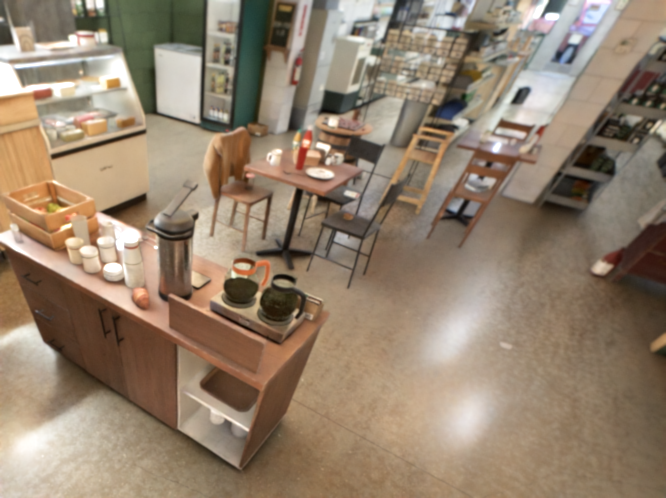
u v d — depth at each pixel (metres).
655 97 3.736
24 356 2.447
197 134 5.858
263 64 5.549
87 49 3.086
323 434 2.172
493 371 2.617
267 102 5.838
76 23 4.874
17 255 1.770
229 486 1.920
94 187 3.498
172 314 1.365
